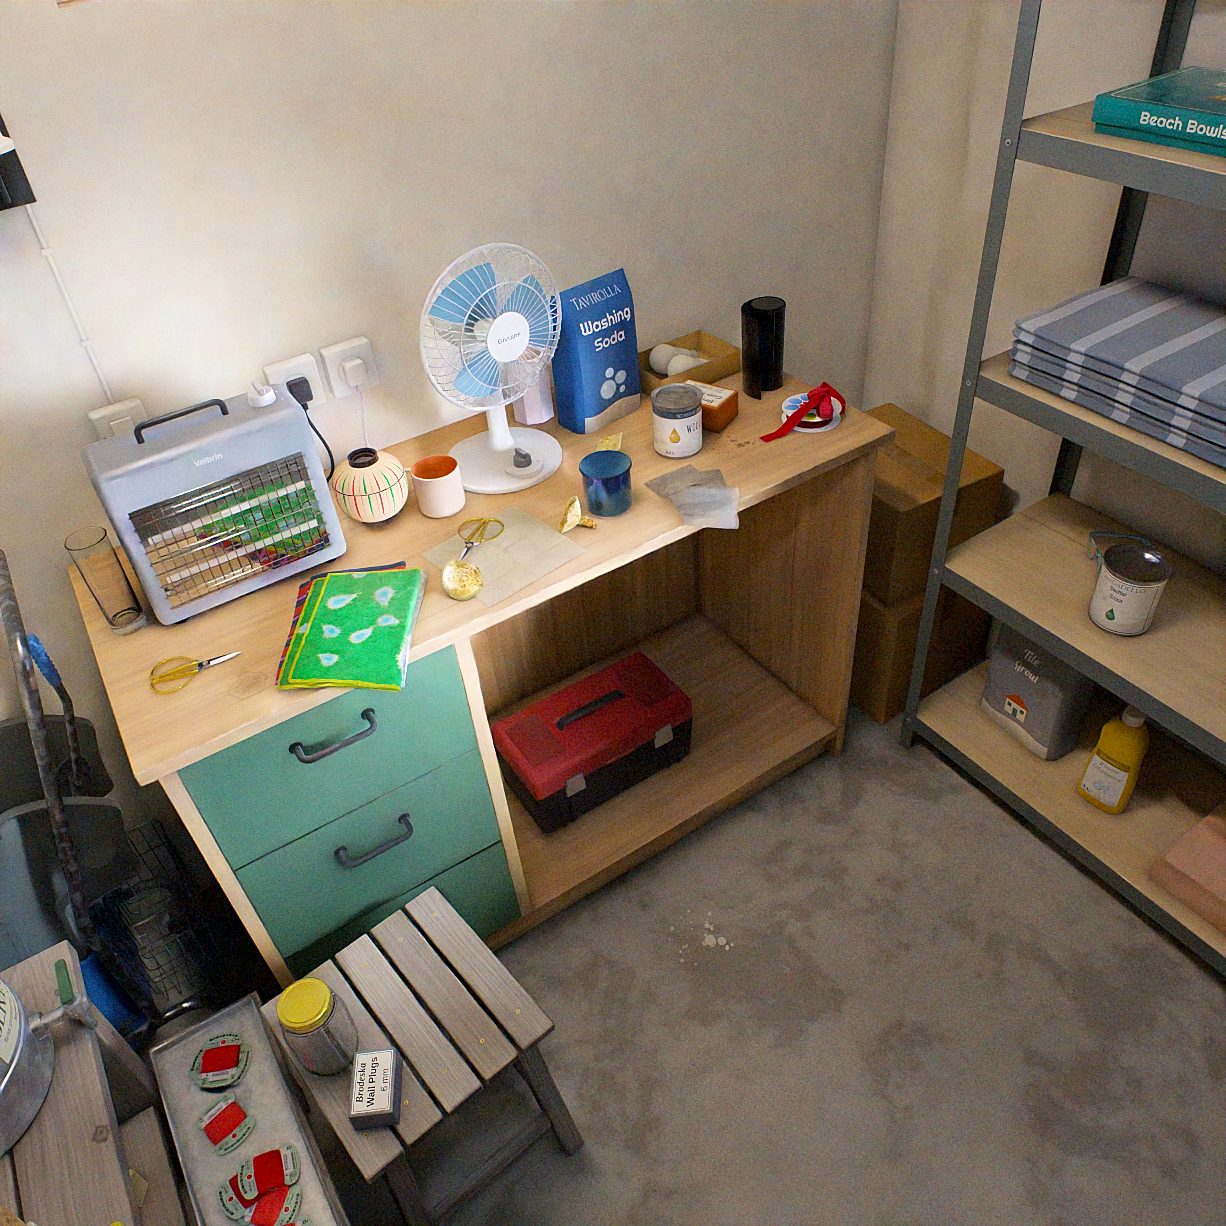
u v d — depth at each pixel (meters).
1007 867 2.003
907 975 1.836
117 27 1.242
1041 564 1.889
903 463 2.132
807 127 1.954
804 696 2.271
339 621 1.365
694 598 2.520
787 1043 1.753
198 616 1.439
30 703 1.233
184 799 1.285
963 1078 1.678
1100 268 1.789
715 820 2.155
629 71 1.678
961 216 2.007
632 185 1.800
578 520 1.524
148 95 1.302
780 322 1.768
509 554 1.499
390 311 1.665
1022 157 1.405
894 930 1.912
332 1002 1.261
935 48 1.891
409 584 1.418
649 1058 1.751
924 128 1.993
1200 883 1.715
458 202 1.631
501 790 1.648
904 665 2.241
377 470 1.517
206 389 1.557
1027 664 1.995
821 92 1.928
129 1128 1.428
